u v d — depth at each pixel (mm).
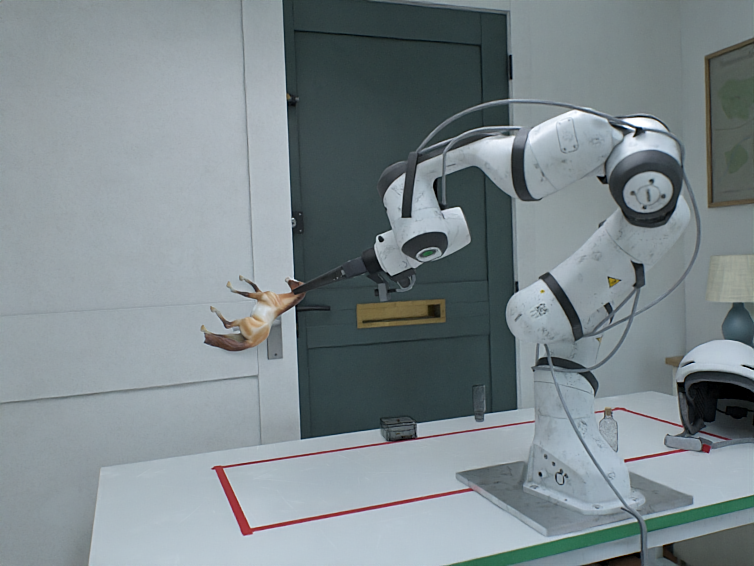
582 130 994
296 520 1162
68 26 1551
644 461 1414
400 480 1350
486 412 2474
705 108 2615
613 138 1010
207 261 1695
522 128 1073
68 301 1564
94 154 1580
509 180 1059
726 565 2178
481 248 2449
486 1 2406
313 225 2236
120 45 1598
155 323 1639
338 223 2265
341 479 1370
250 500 1268
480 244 2447
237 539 1092
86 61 1568
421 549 1030
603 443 1191
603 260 1108
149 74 1627
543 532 1063
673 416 1779
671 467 1369
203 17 1677
